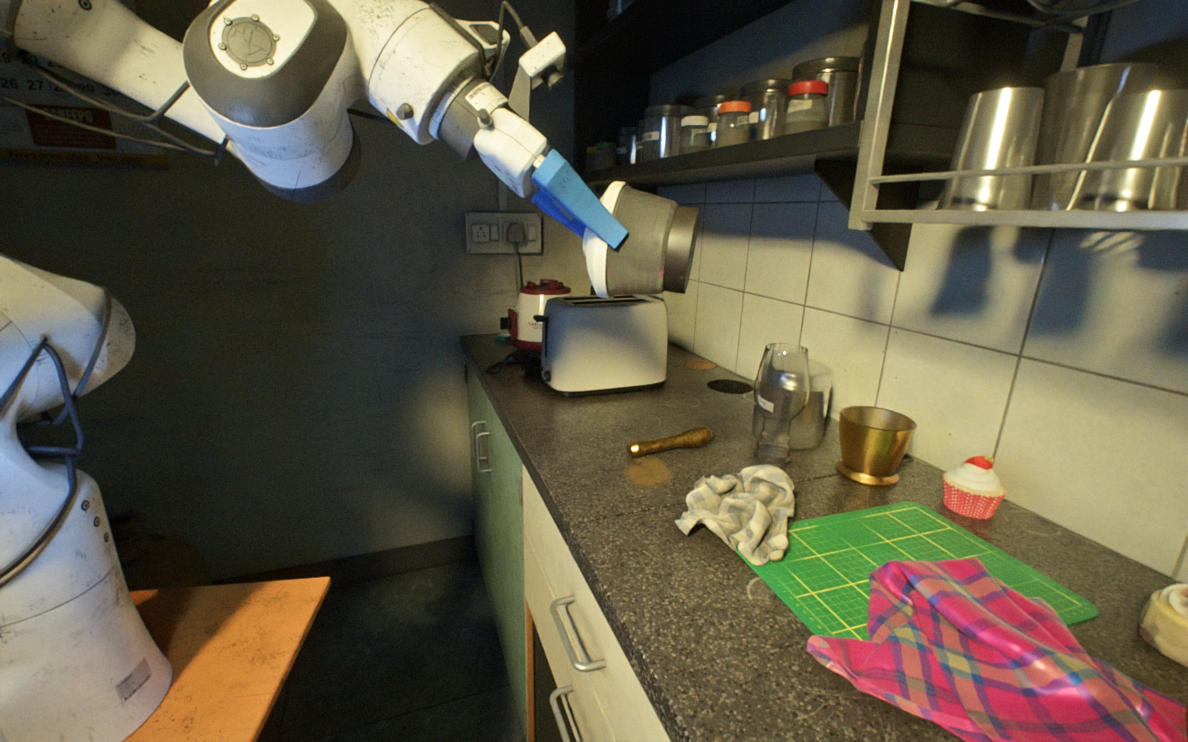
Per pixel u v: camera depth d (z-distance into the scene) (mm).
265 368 1490
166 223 1323
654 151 1226
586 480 764
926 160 732
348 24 378
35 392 393
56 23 389
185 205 1326
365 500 1693
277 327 1471
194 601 617
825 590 544
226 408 1484
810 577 563
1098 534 633
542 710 1101
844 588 547
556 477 771
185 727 468
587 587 638
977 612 468
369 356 1575
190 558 1418
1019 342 696
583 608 661
